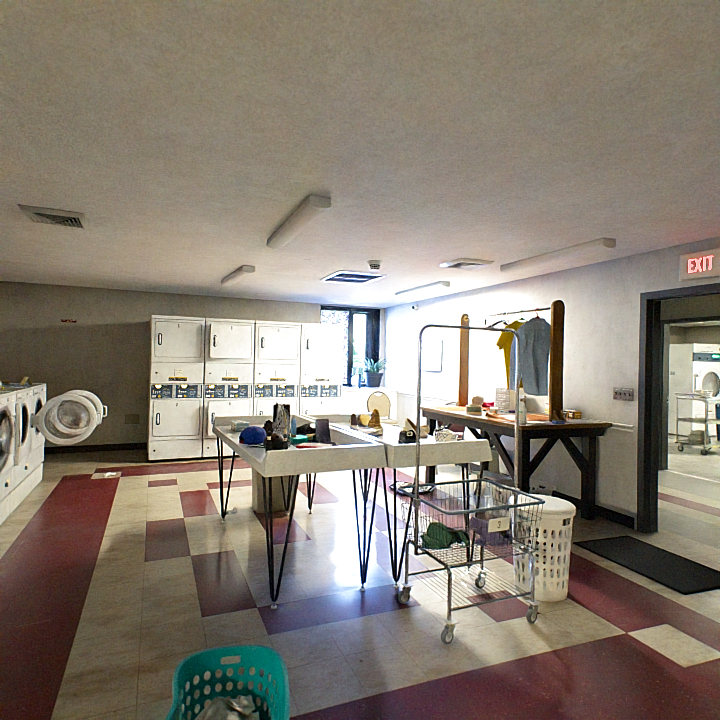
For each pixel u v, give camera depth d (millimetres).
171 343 6794
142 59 1717
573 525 4505
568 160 2465
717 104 1949
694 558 3840
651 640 2681
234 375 7120
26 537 3969
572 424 4469
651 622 2865
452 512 2537
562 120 2069
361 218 3505
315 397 7583
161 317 6750
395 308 8896
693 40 1577
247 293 7682
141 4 1458
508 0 1405
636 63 1688
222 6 1452
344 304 8883
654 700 2213
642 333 4401
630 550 3929
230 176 2763
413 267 5273
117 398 7587
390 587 3178
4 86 1931
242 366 7162
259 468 2870
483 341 6499
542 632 2710
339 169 2622
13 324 7093
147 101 1991
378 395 8630
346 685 2232
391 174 2676
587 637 2680
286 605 2924
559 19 1479
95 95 1963
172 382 6806
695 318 6640
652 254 4349
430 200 3089
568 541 3083
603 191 2894
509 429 4474
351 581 3250
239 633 2627
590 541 4093
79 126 2230
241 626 2693
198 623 2719
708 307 6507
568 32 1535
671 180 2721
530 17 1471
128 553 3659
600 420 4797
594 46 1600
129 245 4558
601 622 2839
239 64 1724
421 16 1470
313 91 1878
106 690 2189
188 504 4871
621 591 3233
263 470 2790
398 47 1611
